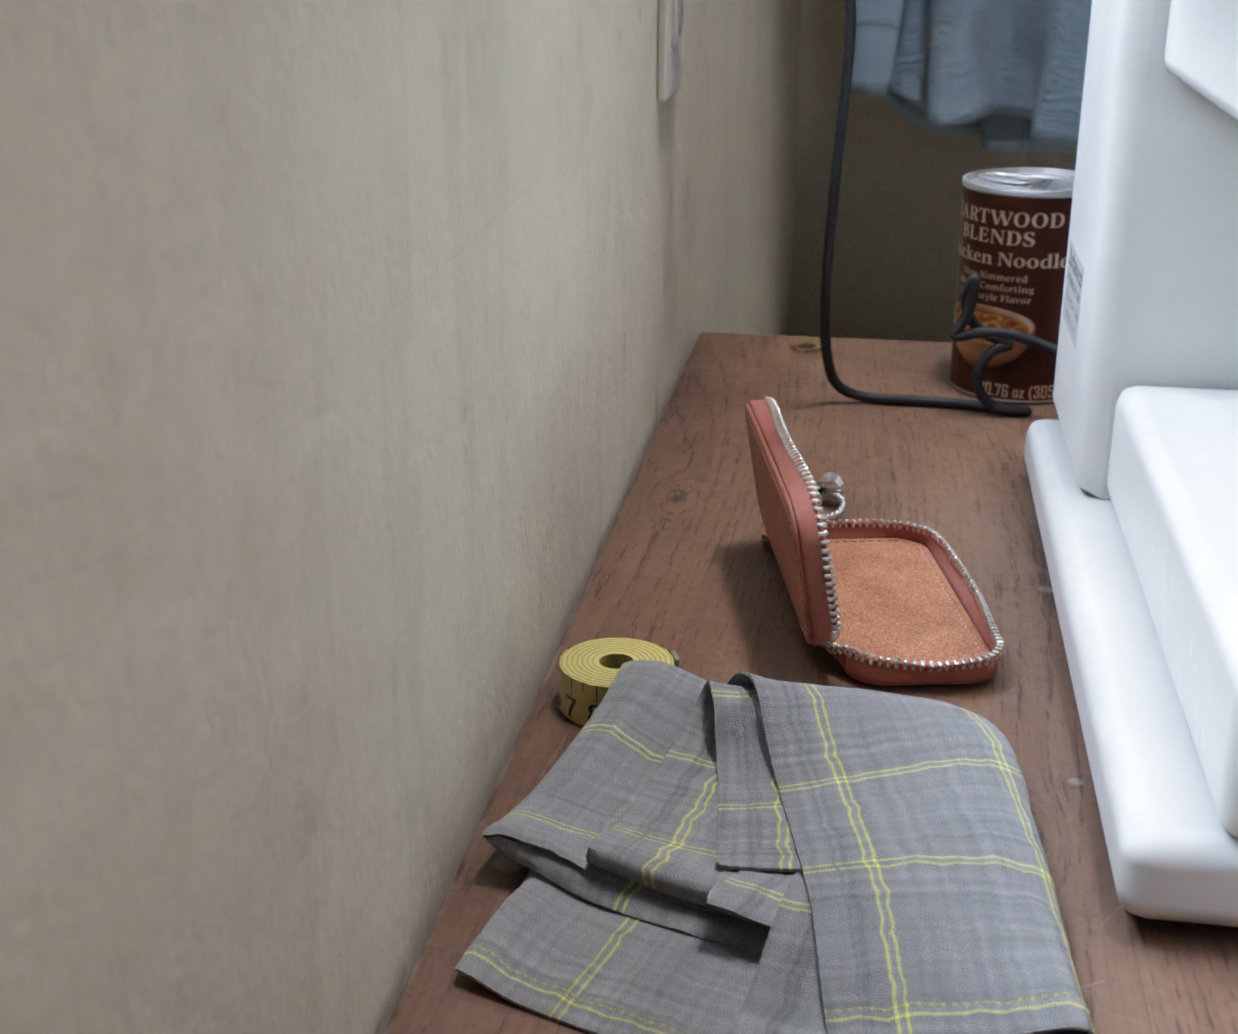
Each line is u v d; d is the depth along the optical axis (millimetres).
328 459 353
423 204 414
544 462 588
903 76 1672
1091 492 676
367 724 393
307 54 326
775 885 441
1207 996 422
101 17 240
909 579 662
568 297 615
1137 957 437
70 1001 249
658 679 536
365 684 389
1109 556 617
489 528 508
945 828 457
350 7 350
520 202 524
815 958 418
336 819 373
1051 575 640
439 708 460
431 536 441
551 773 499
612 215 704
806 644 616
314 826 358
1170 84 624
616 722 516
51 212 229
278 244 316
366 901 401
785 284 2039
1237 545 495
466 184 455
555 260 586
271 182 311
